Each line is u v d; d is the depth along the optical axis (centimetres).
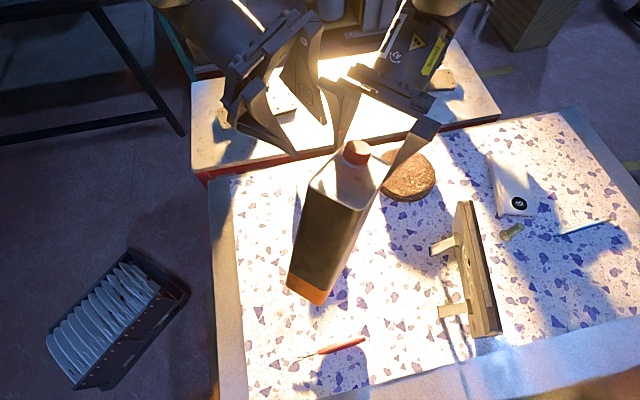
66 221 159.9
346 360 52.0
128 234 155.4
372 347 52.8
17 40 231.1
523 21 192.6
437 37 25.7
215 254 61.5
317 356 52.5
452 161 69.7
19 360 130.3
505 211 61.2
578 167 67.9
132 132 186.2
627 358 51.0
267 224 64.0
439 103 77.3
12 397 124.2
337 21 206.8
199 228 155.7
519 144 71.2
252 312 56.1
